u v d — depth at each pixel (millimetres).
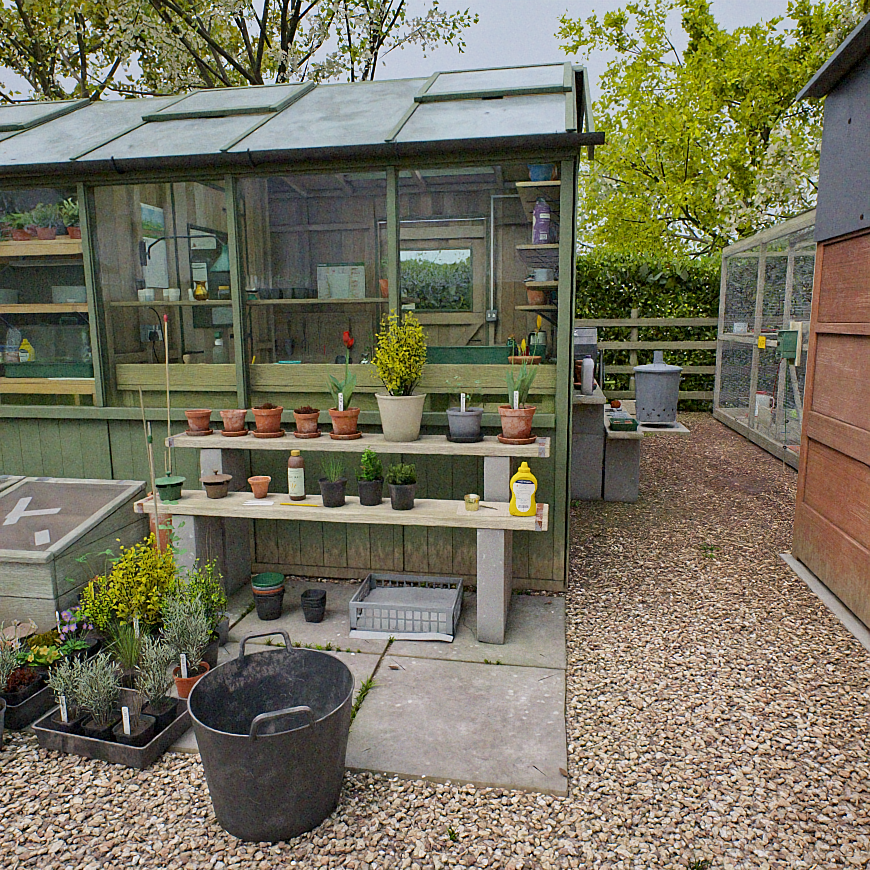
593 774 1770
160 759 1829
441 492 2956
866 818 1587
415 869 1452
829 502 2902
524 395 2624
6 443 3317
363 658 2363
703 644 2431
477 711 2037
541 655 2377
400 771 1771
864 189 2570
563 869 1455
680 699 2087
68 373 3373
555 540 2891
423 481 2962
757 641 2455
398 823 1585
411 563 3036
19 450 3310
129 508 2958
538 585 2938
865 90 2578
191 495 2734
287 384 3078
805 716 2011
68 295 5213
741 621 2623
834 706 2058
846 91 2753
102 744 1804
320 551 3108
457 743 1884
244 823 1521
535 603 2808
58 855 1516
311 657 1812
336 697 1765
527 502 2389
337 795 1641
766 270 7858
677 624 2598
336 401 2752
